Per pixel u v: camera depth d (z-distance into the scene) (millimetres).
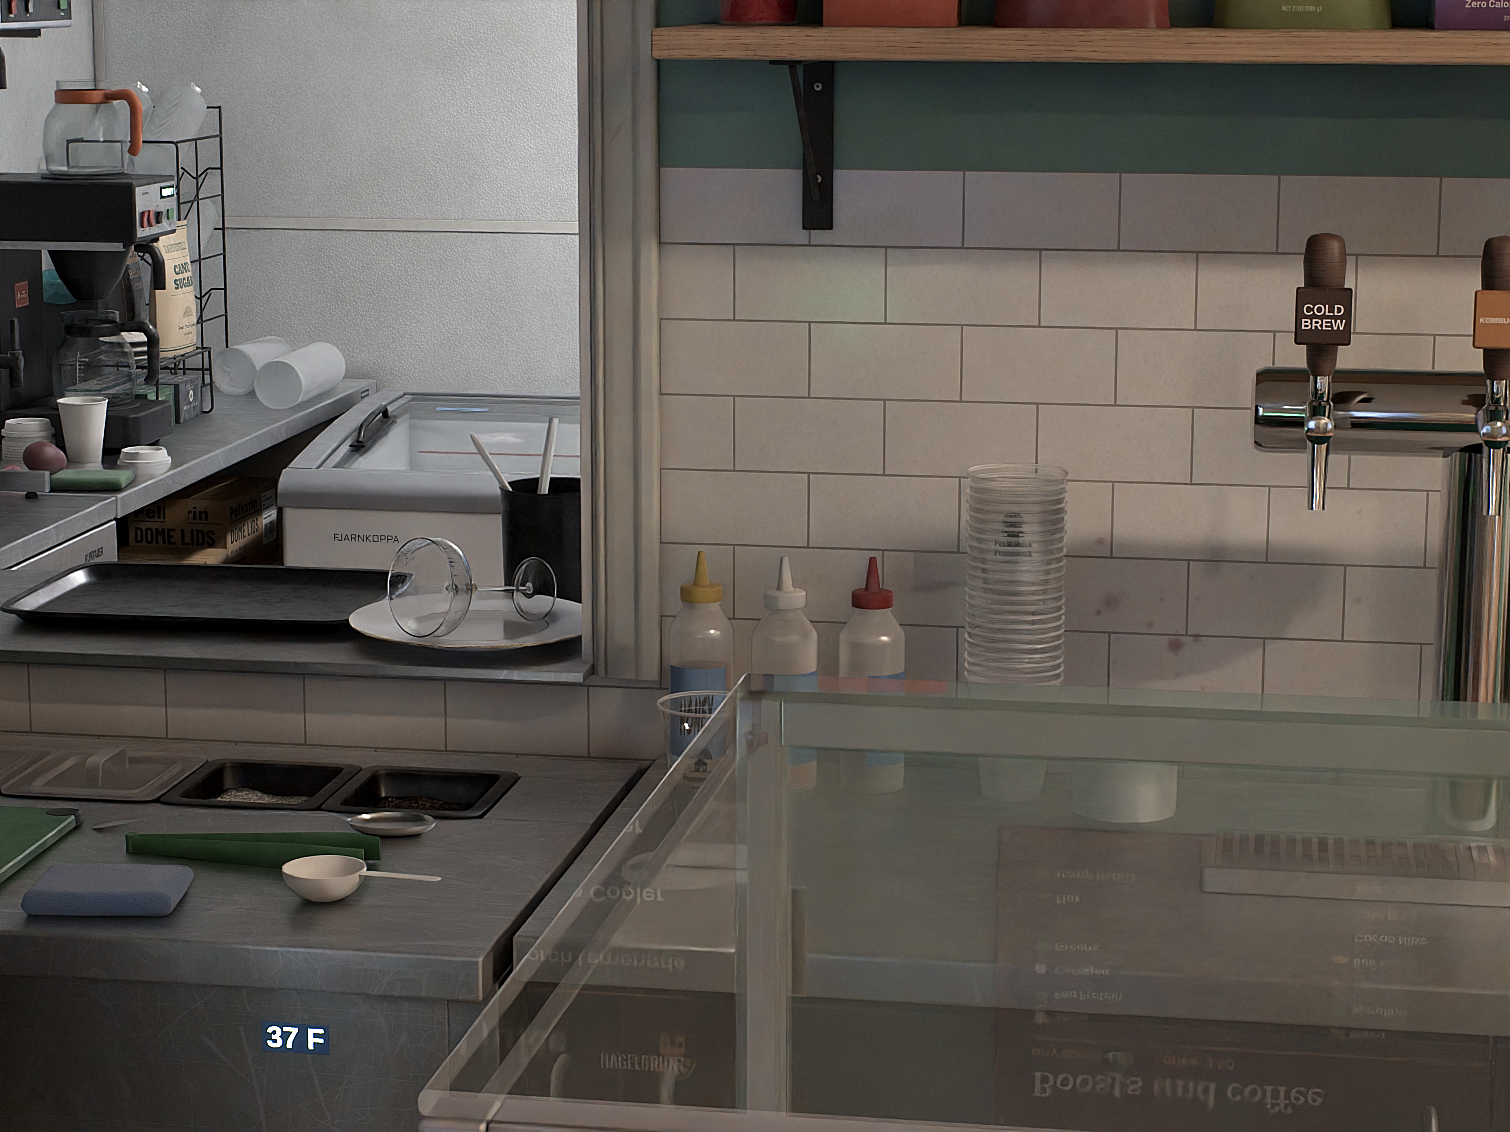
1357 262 3022
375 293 6740
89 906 2699
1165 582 3110
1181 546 3101
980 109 3056
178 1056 2722
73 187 5618
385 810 3037
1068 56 2796
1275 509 3079
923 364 3111
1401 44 2746
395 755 3260
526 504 3451
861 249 3100
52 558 4996
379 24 6630
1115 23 2883
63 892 2704
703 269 3131
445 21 6605
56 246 5656
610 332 3150
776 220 3109
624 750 3237
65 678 3328
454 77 6624
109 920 2696
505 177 6645
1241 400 3065
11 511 5115
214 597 3544
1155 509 3099
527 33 6580
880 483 3141
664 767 3174
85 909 2700
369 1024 2686
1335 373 2827
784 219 3108
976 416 3112
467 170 6656
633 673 3209
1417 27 2957
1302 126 3007
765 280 3122
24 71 6381
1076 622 3133
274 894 2772
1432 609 3071
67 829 2962
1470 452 2811
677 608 3200
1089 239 3061
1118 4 2878
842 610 3171
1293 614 3095
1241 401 3065
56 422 5706
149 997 2716
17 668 3335
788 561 3062
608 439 3171
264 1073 2711
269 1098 2715
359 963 2618
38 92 6456
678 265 3134
